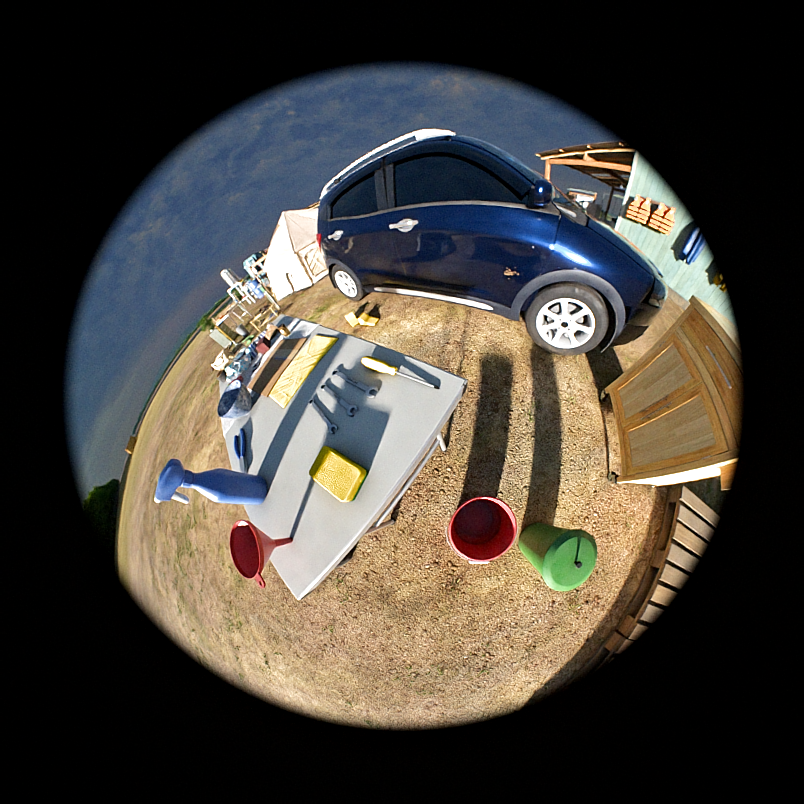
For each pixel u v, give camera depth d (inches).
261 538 6.57
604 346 27.92
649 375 15.11
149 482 75.21
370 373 16.40
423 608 20.13
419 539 29.08
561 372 39.07
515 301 37.28
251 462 14.55
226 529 36.26
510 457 33.15
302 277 133.14
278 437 15.31
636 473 14.69
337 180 33.93
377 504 10.30
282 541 8.74
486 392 42.57
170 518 42.45
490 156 14.00
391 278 58.48
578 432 30.27
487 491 31.00
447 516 30.45
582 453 27.68
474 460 35.12
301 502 11.32
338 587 24.98
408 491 35.13
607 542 15.28
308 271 129.94
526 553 18.95
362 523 9.77
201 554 30.05
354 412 14.55
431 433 12.07
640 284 12.75
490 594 18.99
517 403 38.80
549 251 21.73
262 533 7.21
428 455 28.97
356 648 14.66
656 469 10.50
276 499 11.81
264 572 27.49
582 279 20.98
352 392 15.75
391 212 34.04
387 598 22.56
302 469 12.86
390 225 36.40
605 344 27.60
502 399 40.44
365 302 83.96
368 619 19.71
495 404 40.31
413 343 58.05
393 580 24.88
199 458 60.42
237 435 17.40
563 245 18.99
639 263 10.83
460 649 12.30
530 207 17.74
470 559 18.03
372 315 74.55
